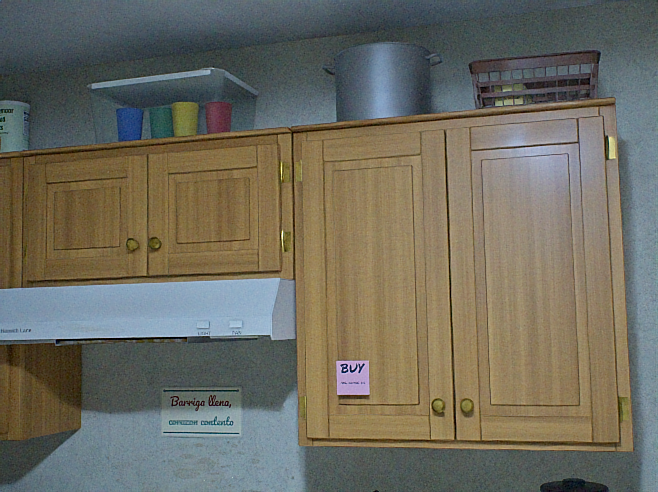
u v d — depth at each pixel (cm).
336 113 218.3
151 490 246.5
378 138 203.5
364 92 208.5
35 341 234.1
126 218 221.8
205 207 214.9
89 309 208.3
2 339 212.4
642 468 210.2
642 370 212.0
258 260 209.8
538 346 189.5
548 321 189.3
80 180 225.6
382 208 202.1
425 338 197.4
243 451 239.6
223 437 240.9
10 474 259.9
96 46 246.8
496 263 193.6
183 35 239.2
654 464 209.5
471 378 192.8
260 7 219.7
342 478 231.0
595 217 188.2
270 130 211.4
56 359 244.0
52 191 228.7
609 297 186.0
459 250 196.0
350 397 200.5
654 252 213.5
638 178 216.0
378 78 207.8
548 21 225.5
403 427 196.2
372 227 202.4
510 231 193.3
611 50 220.4
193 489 242.8
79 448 254.1
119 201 222.0
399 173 201.6
